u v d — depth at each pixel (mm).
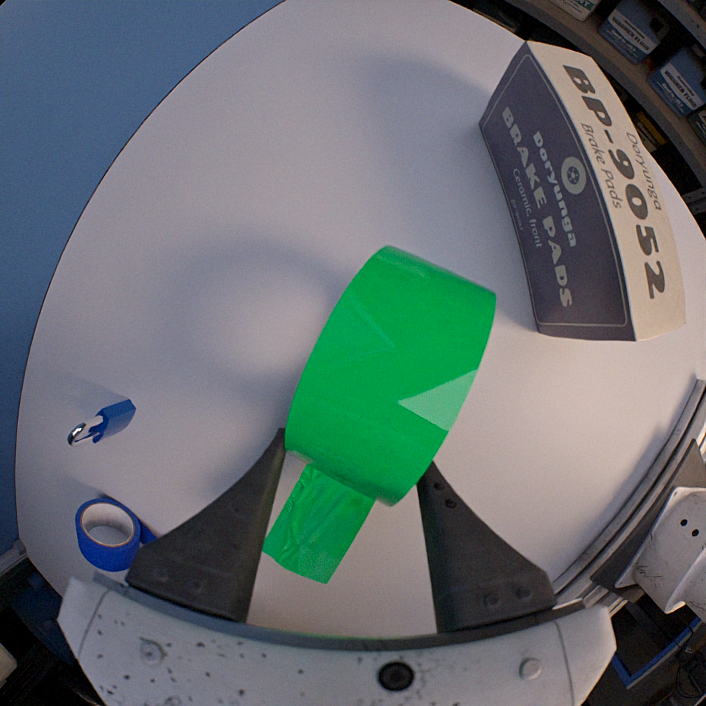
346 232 212
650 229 101
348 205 210
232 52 198
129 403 226
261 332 220
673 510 162
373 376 96
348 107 202
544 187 148
